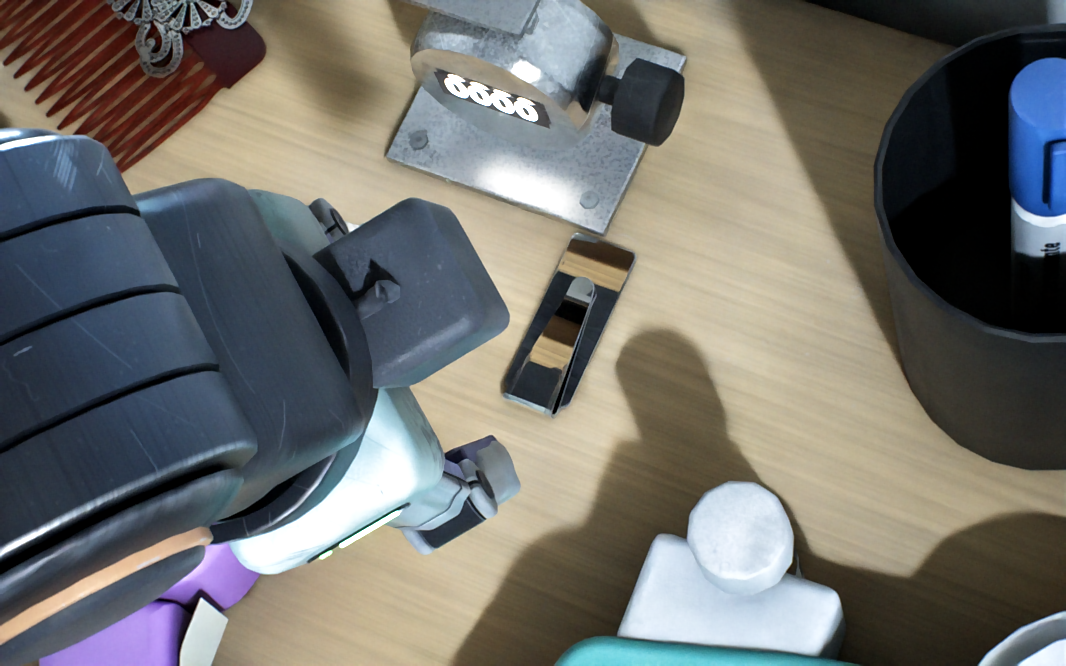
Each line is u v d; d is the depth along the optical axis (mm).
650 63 603
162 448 226
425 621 596
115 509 229
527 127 623
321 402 283
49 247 228
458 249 340
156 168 667
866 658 569
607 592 589
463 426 615
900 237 559
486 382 619
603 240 629
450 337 332
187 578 577
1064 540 571
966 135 556
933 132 543
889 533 580
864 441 591
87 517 223
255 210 296
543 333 618
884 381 596
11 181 229
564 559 595
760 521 526
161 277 240
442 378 622
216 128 668
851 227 615
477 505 410
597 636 551
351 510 339
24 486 220
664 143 636
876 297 606
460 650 591
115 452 223
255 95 670
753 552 524
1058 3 615
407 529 407
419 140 647
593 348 615
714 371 607
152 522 228
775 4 646
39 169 231
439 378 622
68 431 222
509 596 594
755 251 618
